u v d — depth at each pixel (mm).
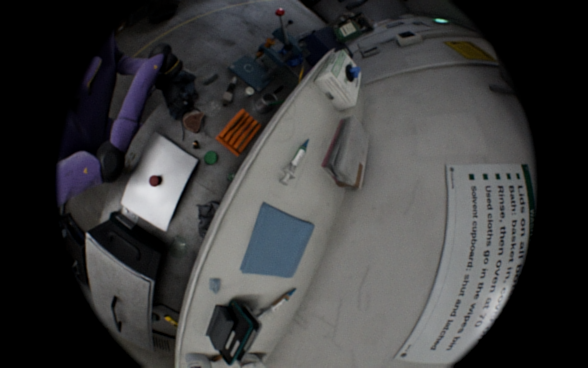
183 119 404
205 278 181
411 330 117
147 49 517
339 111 416
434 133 280
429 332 85
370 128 472
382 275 232
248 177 240
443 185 221
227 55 475
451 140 232
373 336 156
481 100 144
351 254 307
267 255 252
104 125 161
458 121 222
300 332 251
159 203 295
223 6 923
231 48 480
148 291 140
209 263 190
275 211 264
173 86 283
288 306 285
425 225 220
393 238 259
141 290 128
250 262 227
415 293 163
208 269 187
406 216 261
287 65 625
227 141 515
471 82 172
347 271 289
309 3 2101
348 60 367
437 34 318
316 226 342
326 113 374
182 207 412
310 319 264
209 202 478
